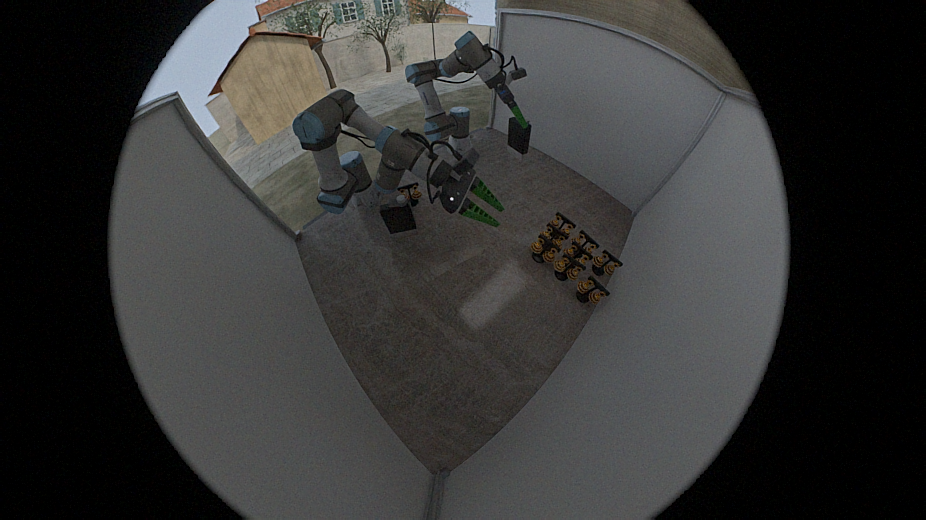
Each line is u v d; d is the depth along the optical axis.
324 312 0.484
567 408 0.231
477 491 0.172
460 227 0.625
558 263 0.492
